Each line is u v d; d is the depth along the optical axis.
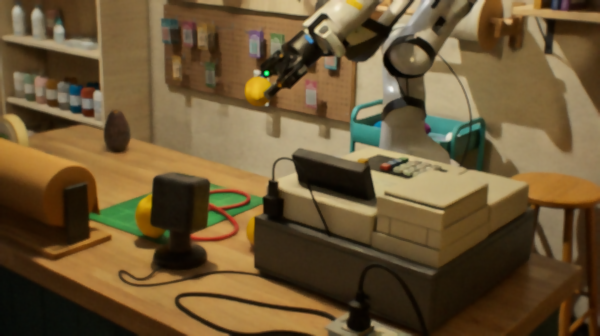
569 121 2.767
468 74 2.977
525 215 1.308
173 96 4.050
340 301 1.206
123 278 1.255
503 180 1.316
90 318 1.283
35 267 1.321
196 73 3.873
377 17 3.080
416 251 1.111
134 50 4.019
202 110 3.934
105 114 3.950
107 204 1.585
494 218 1.217
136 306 1.174
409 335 1.016
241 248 1.390
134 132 4.118
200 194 1.290
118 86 3.982
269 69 1.810
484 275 1.218
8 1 4.416
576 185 2.637
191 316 1.149
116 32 3.910
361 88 3.300
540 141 2.848
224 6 3.703
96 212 1.426
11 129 1.711
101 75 3.896
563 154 2.804
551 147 2.827
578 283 1.352
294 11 3.398
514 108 2.887
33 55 4.601
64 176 1.342
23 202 1.359
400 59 1.887
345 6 1.732
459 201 1.120
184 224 1.280
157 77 4.100
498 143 2.954
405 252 1.124
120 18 3.914
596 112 2.701
